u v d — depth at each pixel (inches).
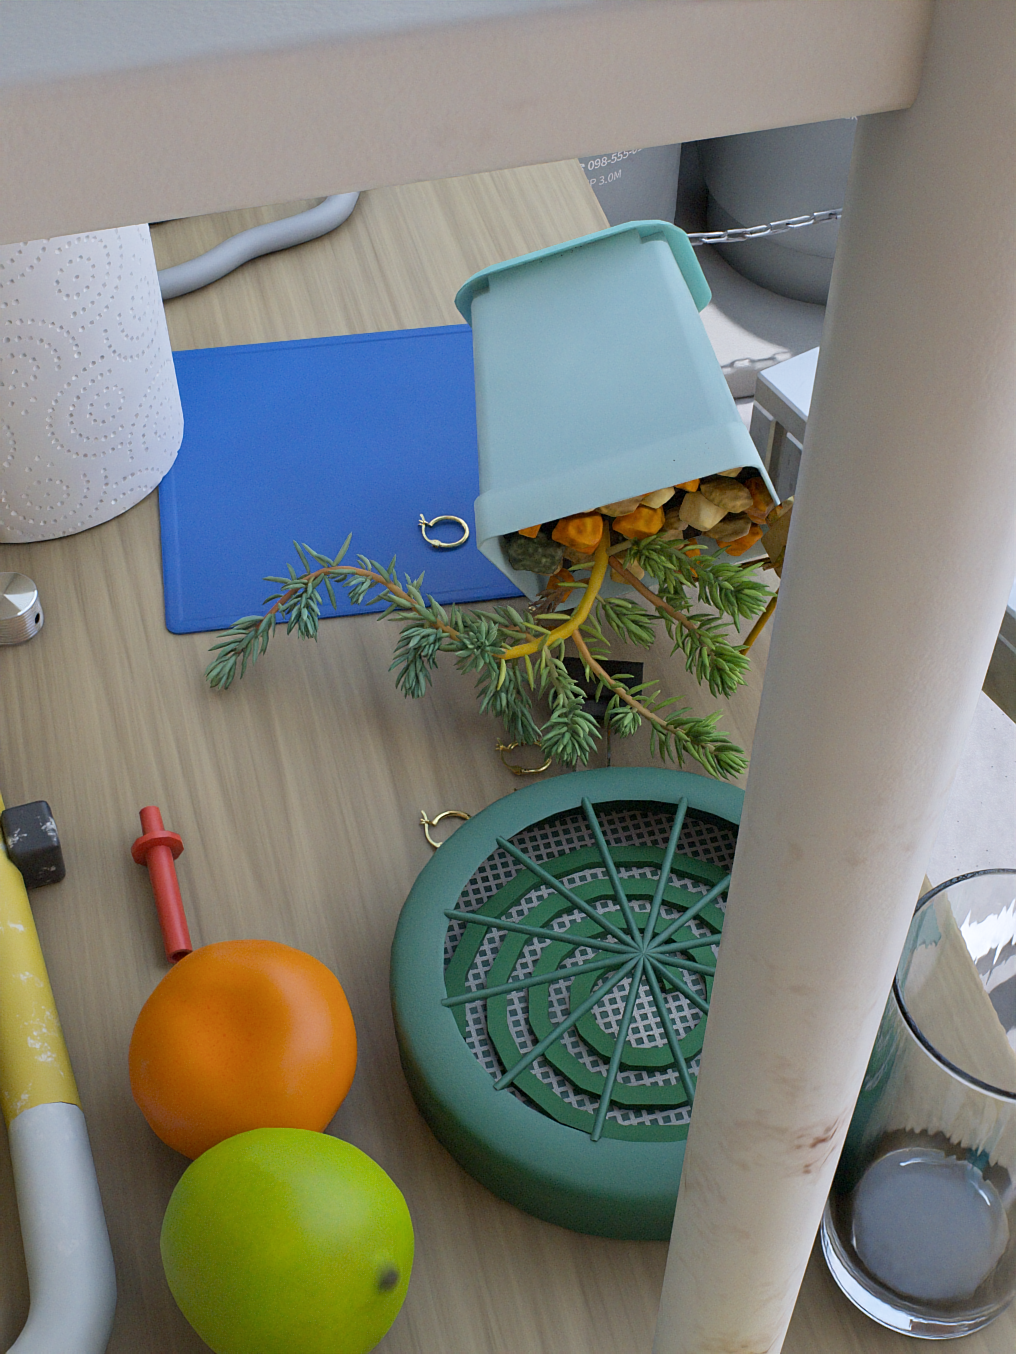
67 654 28.39
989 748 66.44
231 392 32.11
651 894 25.05
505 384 26.12
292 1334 19.83
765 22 6.56
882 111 7.00
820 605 9.05
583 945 23.43
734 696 27.96
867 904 10.66
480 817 24.86
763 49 6.64
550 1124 21.94
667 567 26.28
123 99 6.15
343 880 25.82
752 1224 13.81
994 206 7.09
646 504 25.98
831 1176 13.87
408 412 31.82
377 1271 20.14
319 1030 22.27
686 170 85.30
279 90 6.27
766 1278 14.57
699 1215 14.22
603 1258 22.41
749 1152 13.04
